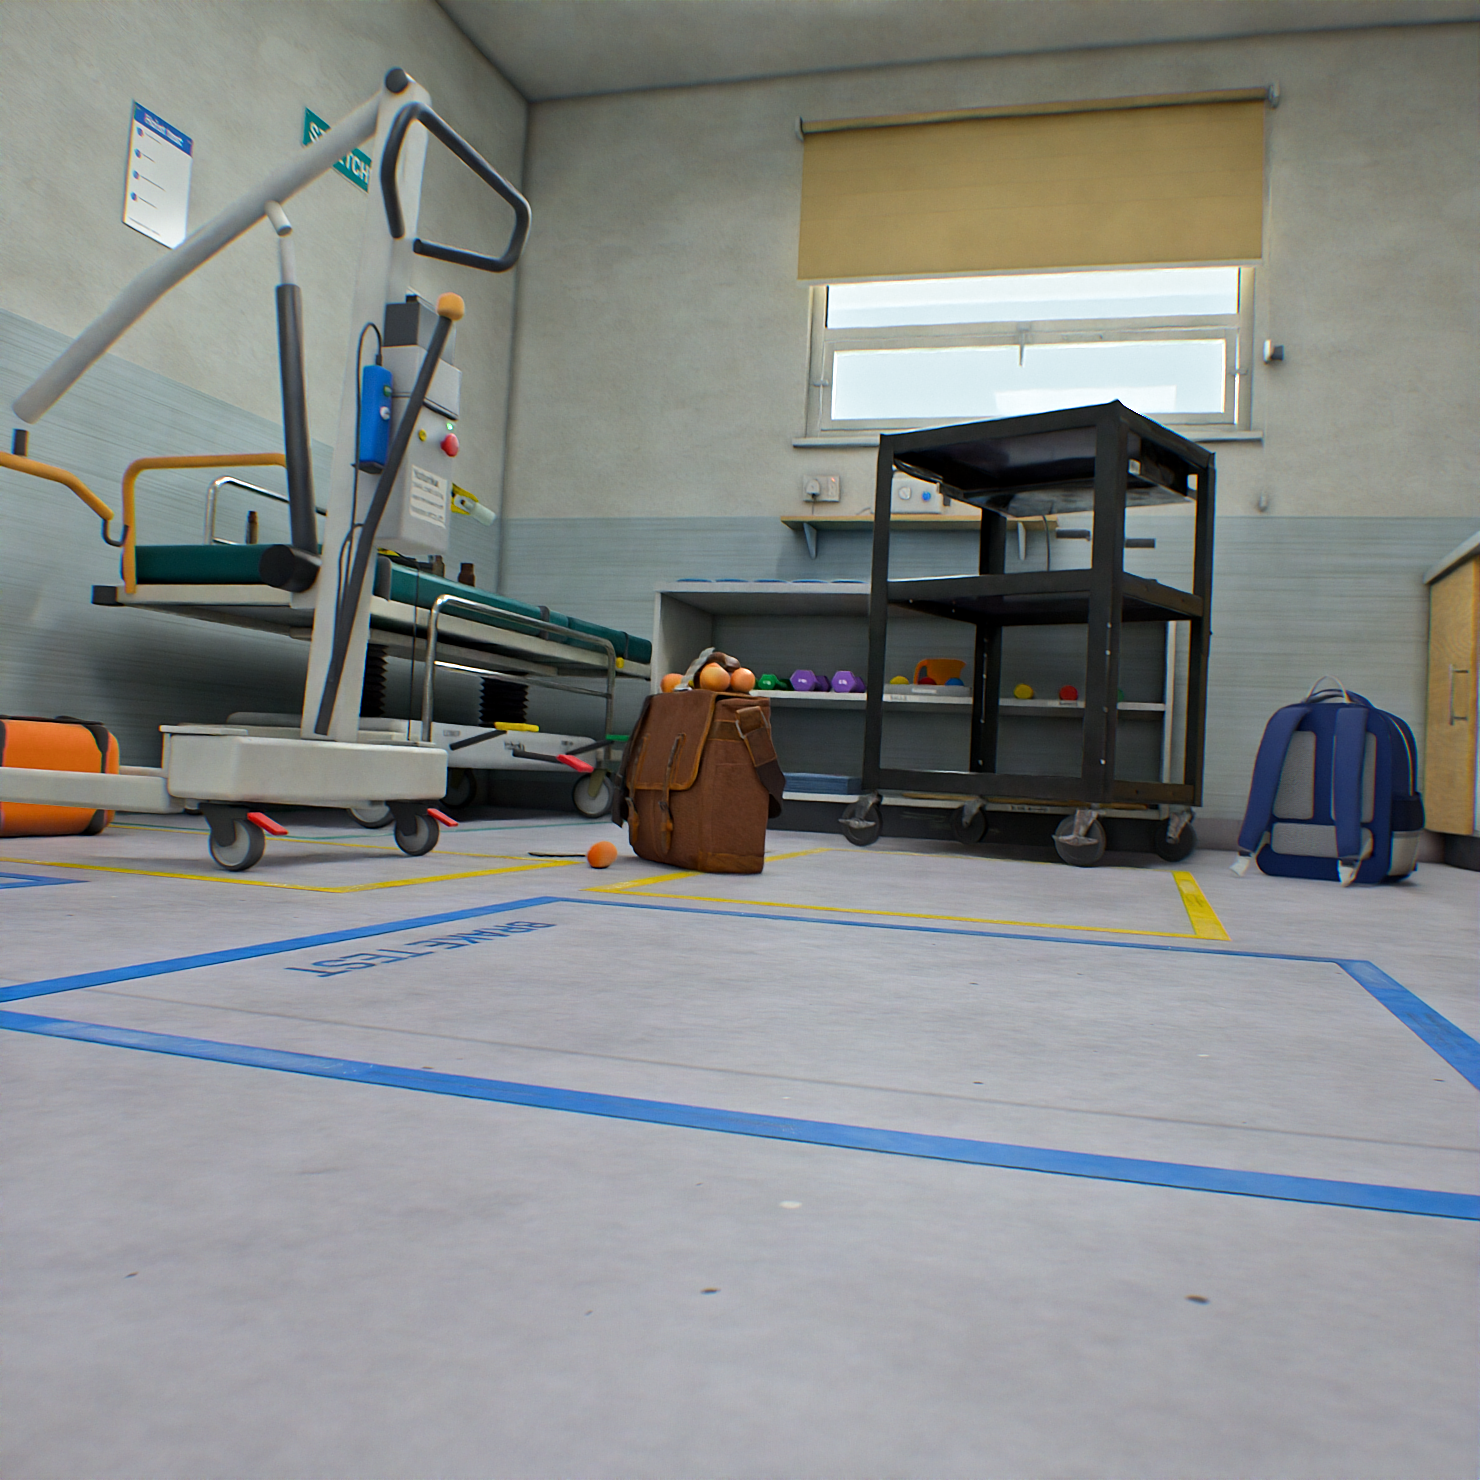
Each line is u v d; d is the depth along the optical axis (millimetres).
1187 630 4366
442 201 4554
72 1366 368
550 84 4978
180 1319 405
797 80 4824
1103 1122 714
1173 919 1884
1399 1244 529
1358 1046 964
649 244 4965
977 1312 447
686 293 4915
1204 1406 381
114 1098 654
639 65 4810
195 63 3338
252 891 1638
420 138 2154
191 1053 759
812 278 4732
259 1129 618
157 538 3311
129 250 3161
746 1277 469
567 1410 363
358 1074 734
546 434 5054
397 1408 358
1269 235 4298
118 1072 706
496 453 5024
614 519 4961
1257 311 4338
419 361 2057
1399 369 4206
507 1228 506
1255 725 4294
